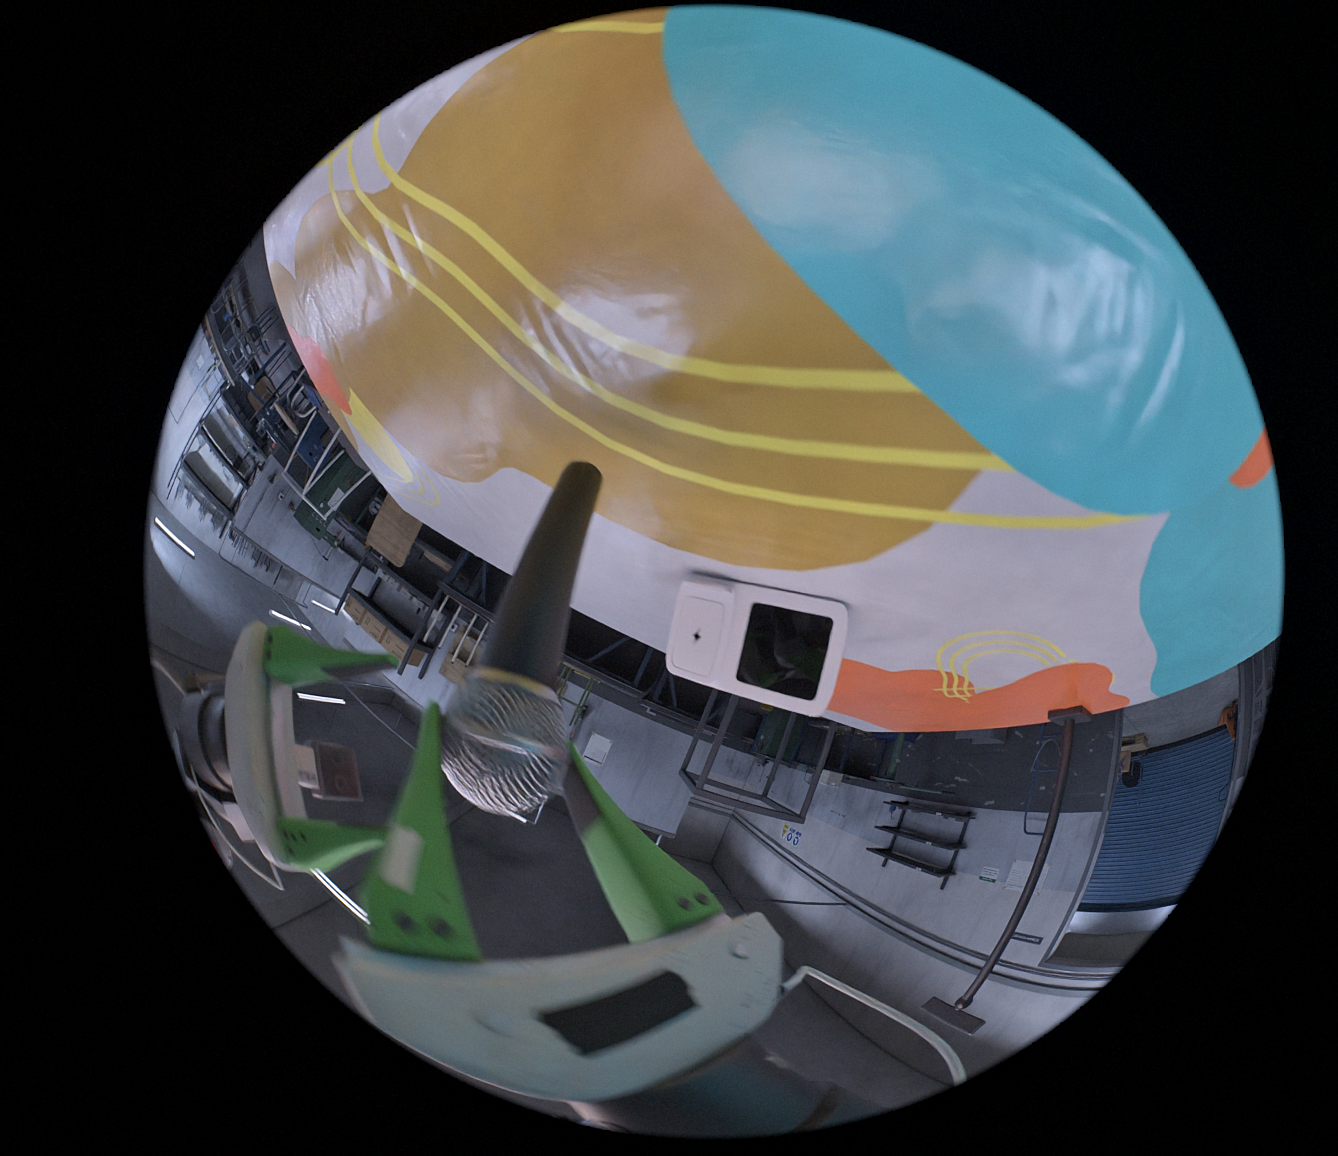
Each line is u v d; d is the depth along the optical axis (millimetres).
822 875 3717
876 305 95
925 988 1131
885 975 1630
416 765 61
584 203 82
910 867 2389
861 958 2075
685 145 56
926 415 125
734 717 8326
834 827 4213
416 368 200
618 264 109
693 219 85
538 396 200
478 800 81
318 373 239
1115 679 195
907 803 3300
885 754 4204
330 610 5574
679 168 65
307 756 95
